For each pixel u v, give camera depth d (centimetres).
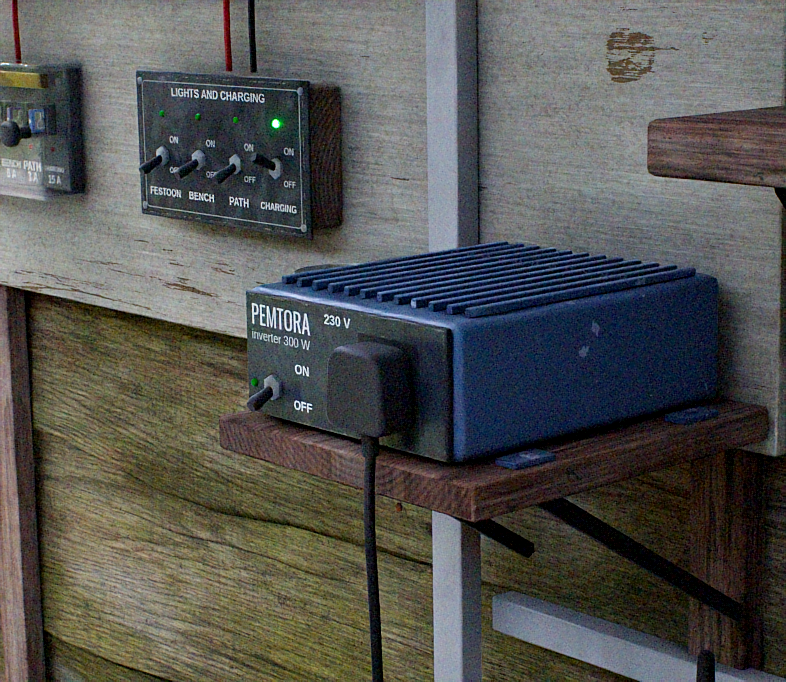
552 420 103.6
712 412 110.3
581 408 105.0
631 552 108.7
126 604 177.3
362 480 104.0
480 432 100.0
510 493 99.2
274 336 108.7
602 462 103.7
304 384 107.3
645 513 127.8
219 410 162.2
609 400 106.4
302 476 154.6
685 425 108.8
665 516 126.5
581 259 114.7
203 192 145.7
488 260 115.3
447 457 99.4
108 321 173.7
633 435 106.8
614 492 129.7
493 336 99.7
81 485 181.7
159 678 175.7
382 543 147.9
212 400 162.8
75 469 182.3
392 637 149.9
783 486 119.2
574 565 132.9
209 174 144.8
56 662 189.9
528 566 136.3
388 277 110.1
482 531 126.1
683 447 108.1
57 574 186.0
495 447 100.9
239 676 165.1
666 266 111.5
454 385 98.9
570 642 129.1
